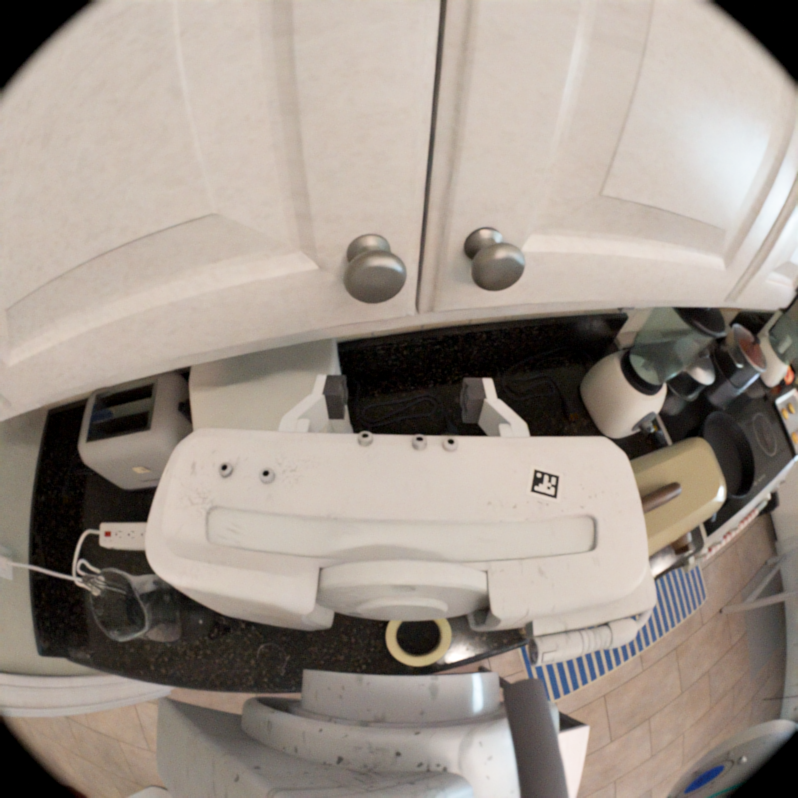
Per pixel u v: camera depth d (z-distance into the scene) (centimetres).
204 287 16.3
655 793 56.6
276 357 39.7
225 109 9.1
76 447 65.0
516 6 6.3
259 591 8.6
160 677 42.1
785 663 77.1
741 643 102.7
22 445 47.2
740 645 102.2
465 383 17.8
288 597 8.9
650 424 64.6
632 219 17.7
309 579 9.9
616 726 94.5
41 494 50.1
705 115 9.4
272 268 16.8
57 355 15.5
